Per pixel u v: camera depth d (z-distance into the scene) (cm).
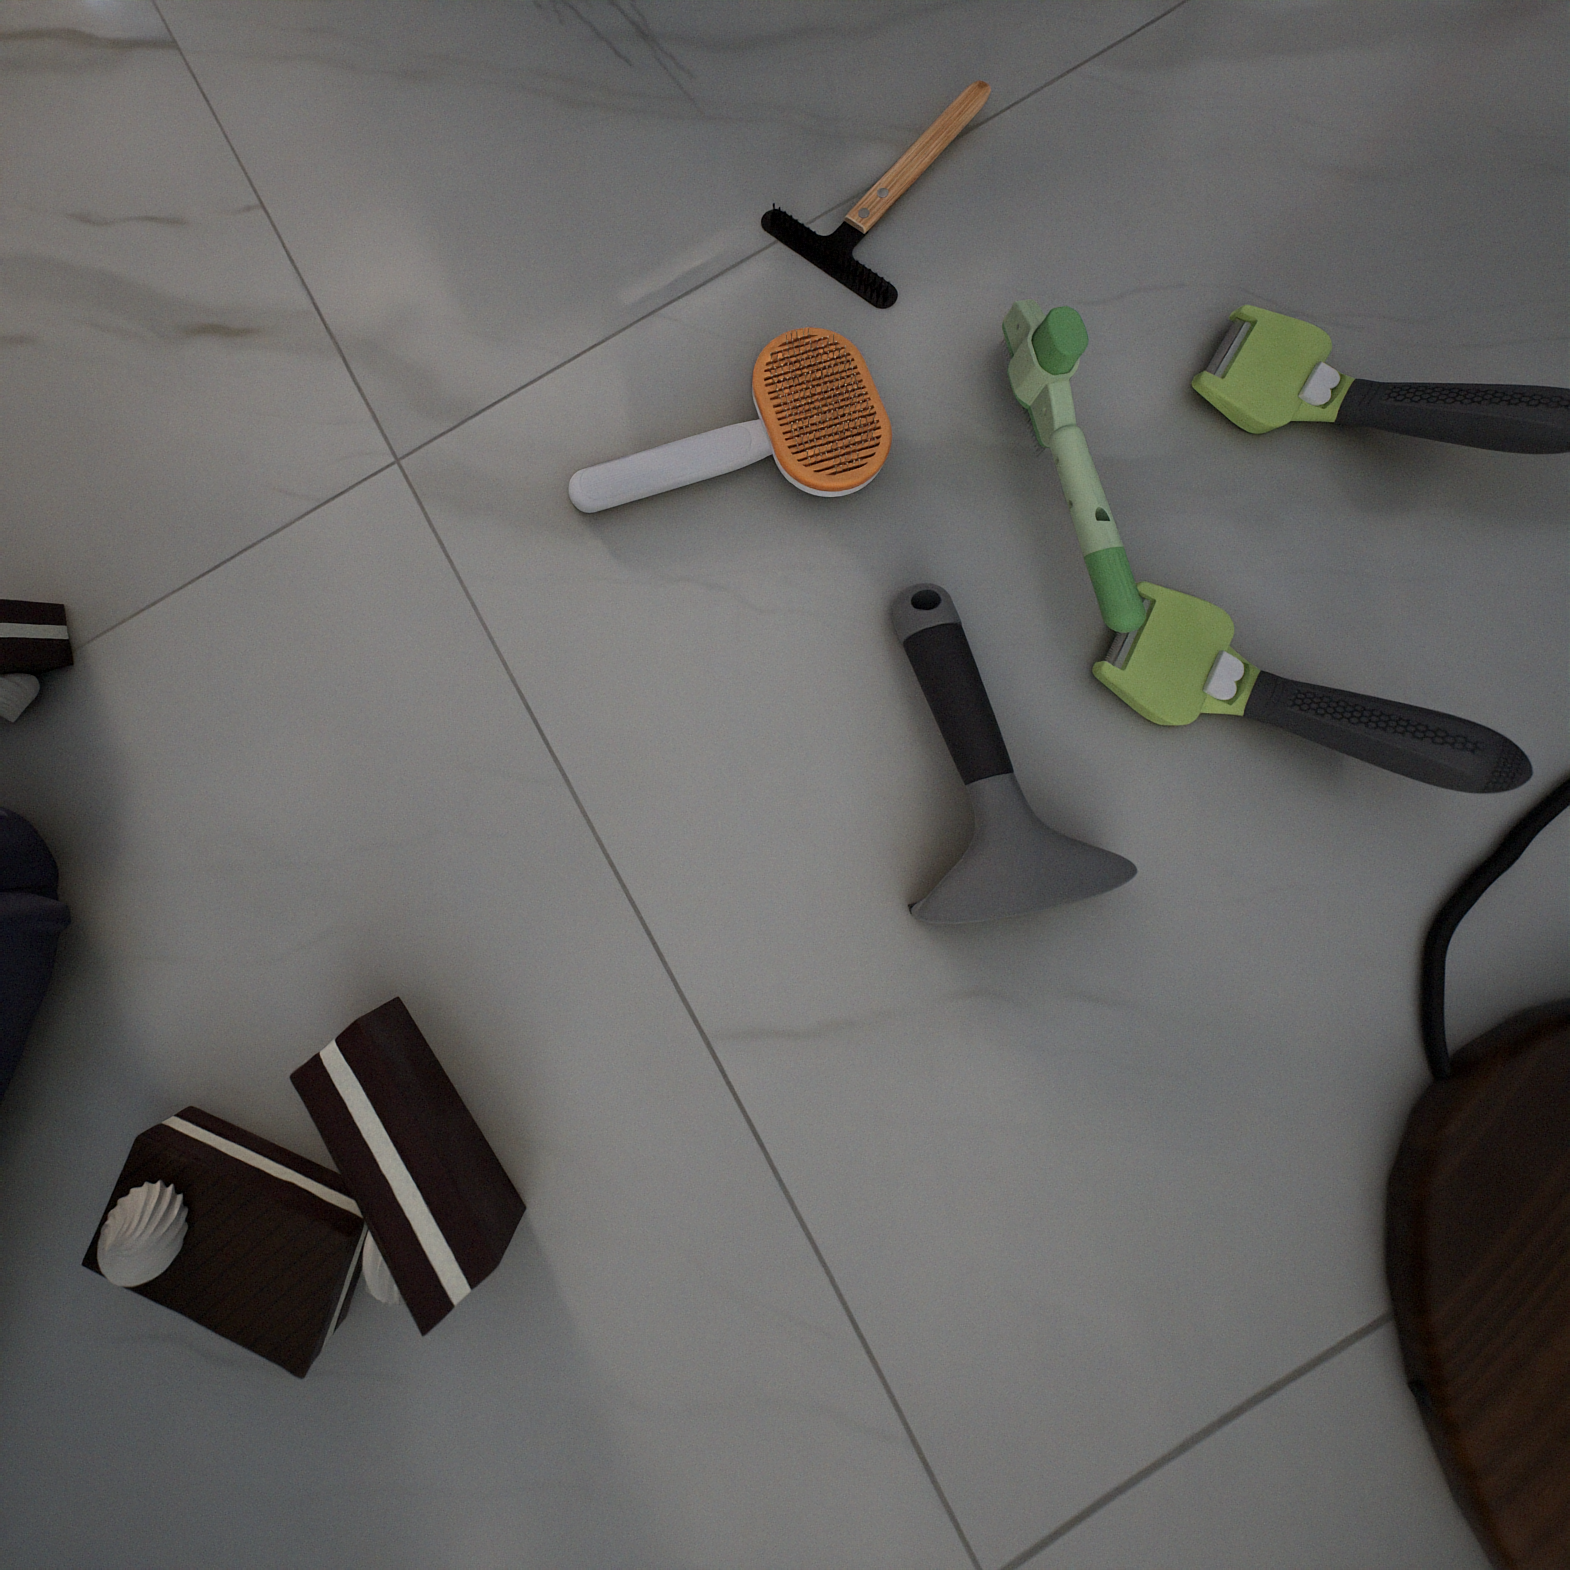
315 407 54.1
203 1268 36.7
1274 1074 37.2
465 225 56.9
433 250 56.6
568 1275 38.3
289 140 61.3
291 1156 40.8
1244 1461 34.0
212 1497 37.9
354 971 43.5
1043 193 51.8
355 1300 39.2
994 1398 35.3
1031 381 43.9
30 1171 42.7
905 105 55.1
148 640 50.7
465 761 46.0
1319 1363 34.5
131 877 46.5
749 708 44.8
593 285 54.1
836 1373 36.1
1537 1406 32.0
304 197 59.5
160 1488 38.3
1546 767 39.5
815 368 46.3
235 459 53.7
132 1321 40.2
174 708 49.2
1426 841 39.1
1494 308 46.0
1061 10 55.7
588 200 56.1
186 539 52.4
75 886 46.8
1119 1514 34.0
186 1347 39.6
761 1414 36.1
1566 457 43.3
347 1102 36.8
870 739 43.6
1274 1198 36.1
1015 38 55.5
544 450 51.0
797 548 47.1
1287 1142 36.5
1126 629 39.7
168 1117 42.6
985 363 48.9
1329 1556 33.1
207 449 54.2
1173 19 54.3
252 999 43.7
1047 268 50.2
